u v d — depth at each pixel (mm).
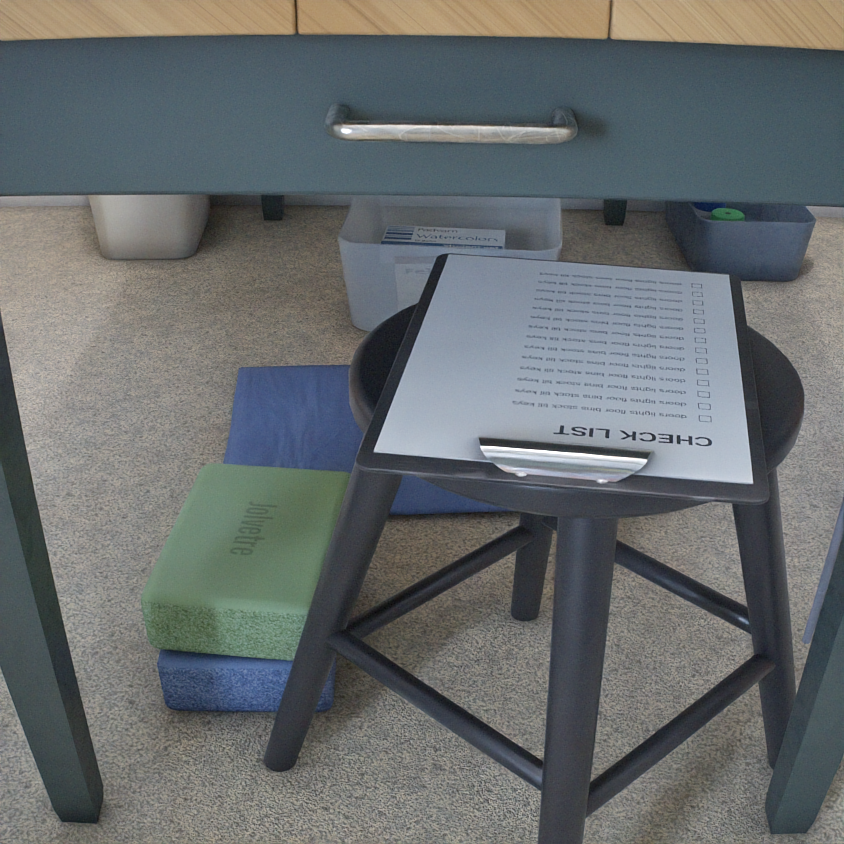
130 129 620
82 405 1583
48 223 2134
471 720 856
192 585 1046
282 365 1681
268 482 1184
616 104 609
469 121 616
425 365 798
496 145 624
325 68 600
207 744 1070
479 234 1994
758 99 605
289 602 1029
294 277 1932
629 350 819
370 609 1002
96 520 1363
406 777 1040
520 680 1149
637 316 863
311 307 1838
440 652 1182
